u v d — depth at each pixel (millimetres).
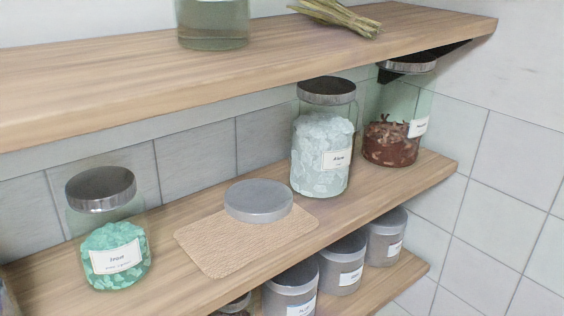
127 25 538
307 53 475
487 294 891
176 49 475
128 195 479
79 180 485
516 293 838
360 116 945
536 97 701
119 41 500
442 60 812
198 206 681
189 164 690
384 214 943
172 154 661
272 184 711
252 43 509
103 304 503
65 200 579
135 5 534
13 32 464
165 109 367
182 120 648
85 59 431
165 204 684
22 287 523
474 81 775
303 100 639
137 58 439
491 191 814
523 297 828
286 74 442
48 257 570
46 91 347
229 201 659
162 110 365
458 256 920
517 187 771
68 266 556
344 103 632
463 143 830
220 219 648
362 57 511
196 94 381
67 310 494
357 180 765
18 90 348
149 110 358
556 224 737
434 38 597
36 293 515
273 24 612
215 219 648
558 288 769
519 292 832
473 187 841
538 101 701
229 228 629
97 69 403
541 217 754
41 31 480
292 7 636
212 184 741
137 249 504
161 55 452
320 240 620
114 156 599
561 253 746
